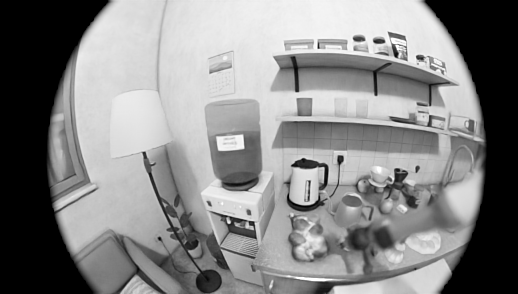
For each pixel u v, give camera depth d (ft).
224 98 2.795
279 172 2.975
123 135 1.130
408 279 0.530
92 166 1.558
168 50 2.764
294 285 1.206
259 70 2.415
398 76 1.641
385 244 0.467
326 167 2.122
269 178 2.492
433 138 1.639
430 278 0.375
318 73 2.146
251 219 1.922
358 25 1.552
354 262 1.047
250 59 2.381
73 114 1.042
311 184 1.944
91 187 1.457
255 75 2.468
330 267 1.071
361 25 1.530
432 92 1.393
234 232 2.760
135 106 1.203
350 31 1.661
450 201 0.204
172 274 2.854
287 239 1.534
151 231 3.071
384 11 1.181
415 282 0.456
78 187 1.246
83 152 1.321
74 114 1.071
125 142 1.152
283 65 2.099
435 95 1.375
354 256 1.119
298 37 1.998
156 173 3.515
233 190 2.102
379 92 1.895
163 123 1.640
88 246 0.946
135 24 1.678
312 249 1.200
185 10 2.215
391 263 0.852
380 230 0.507
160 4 2.023
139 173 2.920
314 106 2.365
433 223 0.260
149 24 2.101
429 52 1.092
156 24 2.326
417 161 1.926
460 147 1.076
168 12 2.311
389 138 2.053
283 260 1.246
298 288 1.218
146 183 3.139
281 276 1.197
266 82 2.460
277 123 2.661
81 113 1.162
